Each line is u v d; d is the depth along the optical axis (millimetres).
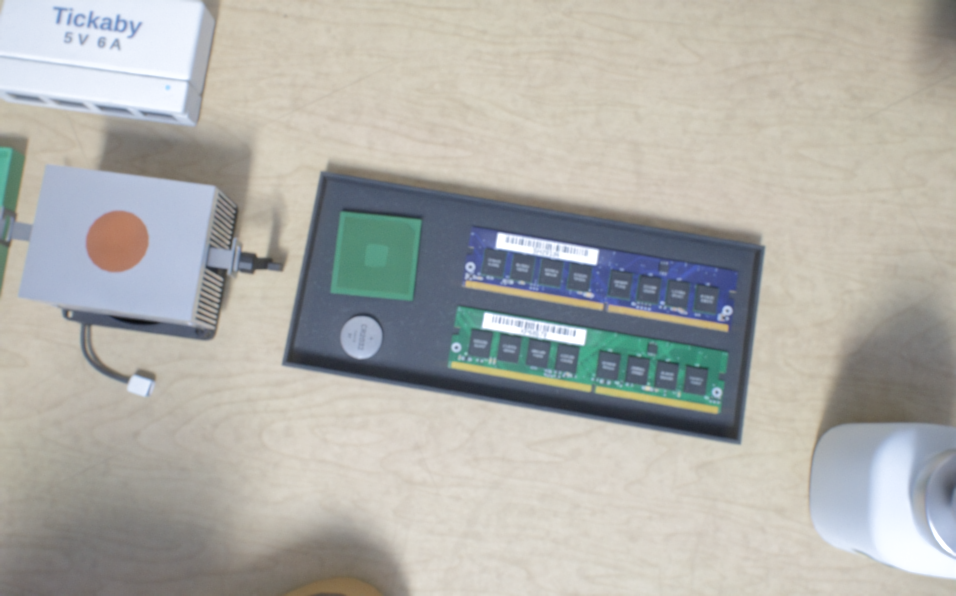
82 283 390
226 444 431
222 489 428
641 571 423
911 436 360
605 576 423
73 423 432
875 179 453
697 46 463
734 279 441
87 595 420
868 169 453
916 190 452
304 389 435
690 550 425
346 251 437
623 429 433
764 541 426
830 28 465
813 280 445
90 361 431
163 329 424
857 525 372
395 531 425
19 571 421
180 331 424
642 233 445
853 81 460
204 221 395
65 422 432
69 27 437
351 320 435
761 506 428
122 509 426
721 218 449
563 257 442
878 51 463
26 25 437
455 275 442
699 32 464
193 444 431
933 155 455
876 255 447
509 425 433
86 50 435
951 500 334
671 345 436
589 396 433
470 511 427
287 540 424
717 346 437
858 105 458
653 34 464
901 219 450
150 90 432
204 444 431
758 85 460
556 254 442
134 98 431
